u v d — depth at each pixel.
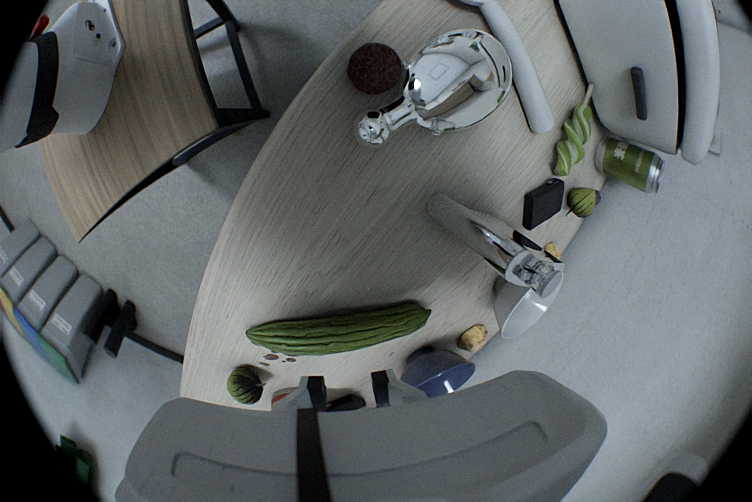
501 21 0.134
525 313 0.307
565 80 0.206
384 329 0.209
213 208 0.749
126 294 0.662
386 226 0.201
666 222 0.221
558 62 0.192
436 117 0.150
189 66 0.172
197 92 0.191
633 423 0.124
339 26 0.645
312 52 0.660
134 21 0.096
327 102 0.143
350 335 0.196
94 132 0.127
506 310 0.247
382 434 0.068
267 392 0.248
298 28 0.600
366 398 0.340
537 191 0.247
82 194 0.140
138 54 0.125
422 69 0.132
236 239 0.157
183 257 0.760
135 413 0.385
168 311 0.805
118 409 0.309
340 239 0.190
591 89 0.199
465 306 0.304
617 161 0.251
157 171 0.437
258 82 0.638
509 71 0.150
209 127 0.216
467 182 0.213
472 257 0.262
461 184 0.211
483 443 0.058
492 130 0.199
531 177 0.246
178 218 0.697
